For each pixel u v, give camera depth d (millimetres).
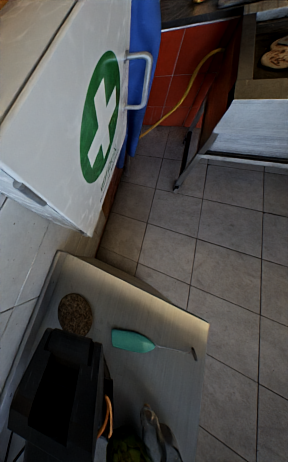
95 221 359
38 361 207
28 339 466
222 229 1158
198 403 360
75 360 210
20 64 112
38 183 126
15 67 112
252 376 863
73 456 140
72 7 126
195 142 1480
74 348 221
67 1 130
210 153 912
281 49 637
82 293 526
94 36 150
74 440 144
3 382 429
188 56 1090
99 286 518
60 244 559
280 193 1130
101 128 236
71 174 179
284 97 552
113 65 216
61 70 118
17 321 416
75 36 123
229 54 810
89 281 533
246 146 805
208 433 838
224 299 1015
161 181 1441
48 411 173
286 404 797
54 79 113
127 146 1023
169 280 1142
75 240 711
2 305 341
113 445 331
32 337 490
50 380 211
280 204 1106
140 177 1521
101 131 239
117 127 329
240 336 932
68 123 146
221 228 1162
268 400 818
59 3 134
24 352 463
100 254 1366
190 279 1107
